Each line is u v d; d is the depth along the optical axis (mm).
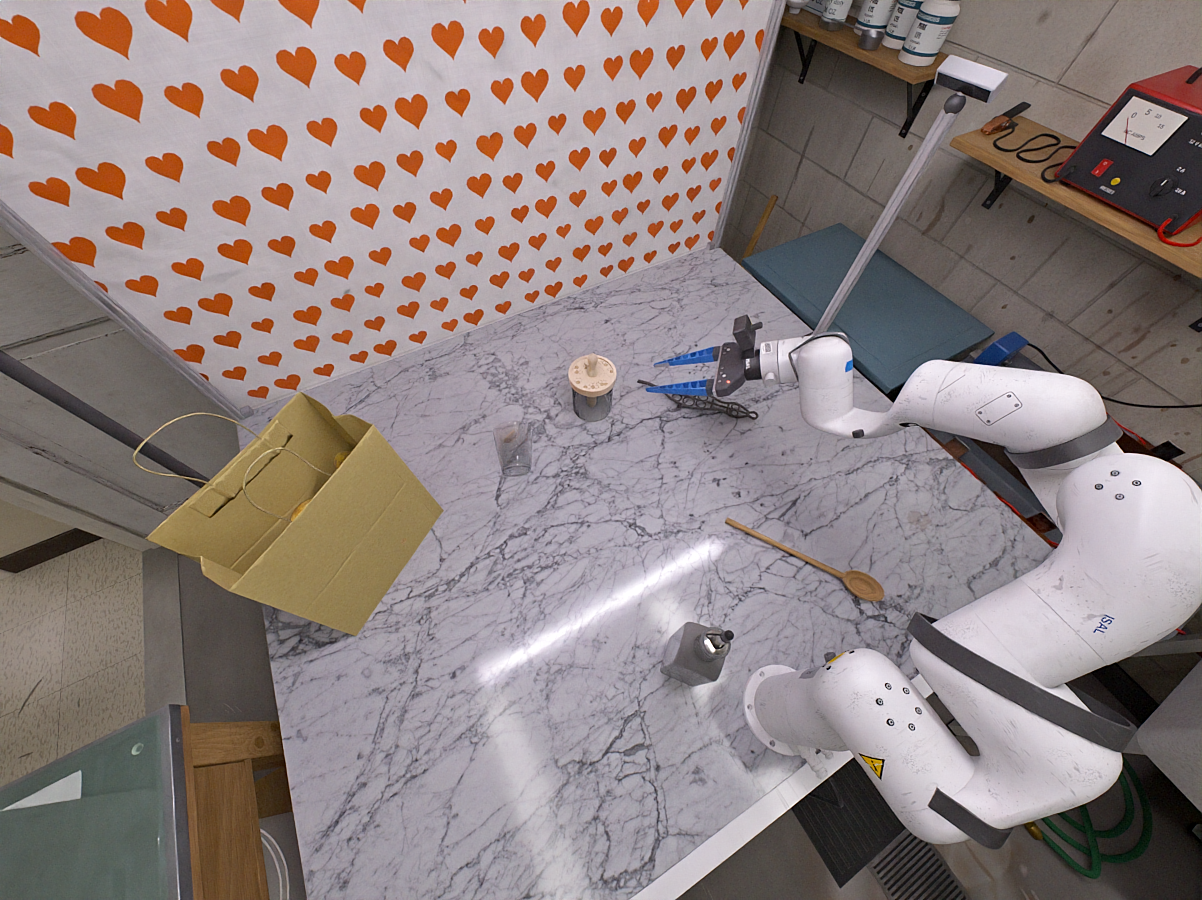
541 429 973
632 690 709
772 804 635
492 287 1062
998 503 886
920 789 402
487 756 661
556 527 854
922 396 518
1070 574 368
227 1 540
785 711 578
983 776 395
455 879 589
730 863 1195
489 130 798
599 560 820
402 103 706
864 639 751
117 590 1564
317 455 714
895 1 1119
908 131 1282
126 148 593
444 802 632
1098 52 912
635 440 960
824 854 1202
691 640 587
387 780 645
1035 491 499
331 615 671
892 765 416
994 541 844
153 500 1442
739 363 778
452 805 630
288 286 834
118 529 1494
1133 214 814
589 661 731
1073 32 930
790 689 574
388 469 673
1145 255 974
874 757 427
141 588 1568
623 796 637
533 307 1173
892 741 418
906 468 927
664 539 843
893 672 450
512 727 681
